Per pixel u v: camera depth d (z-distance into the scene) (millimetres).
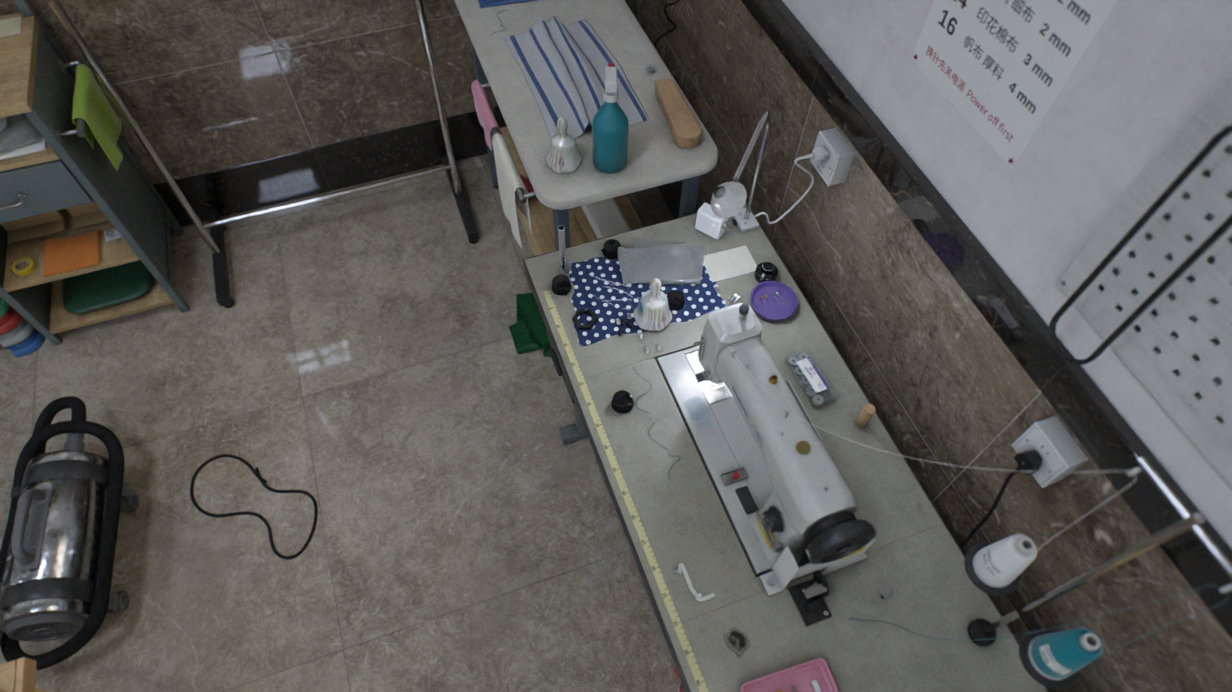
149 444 2300
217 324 2544
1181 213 956
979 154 1282
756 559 1352
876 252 1623
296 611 2033
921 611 1305
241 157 2635
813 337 1616
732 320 1344
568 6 2111
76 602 1844
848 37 1537
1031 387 1290
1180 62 922
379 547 2131
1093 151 1070
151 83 2321
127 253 2325
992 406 1401
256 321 2552
